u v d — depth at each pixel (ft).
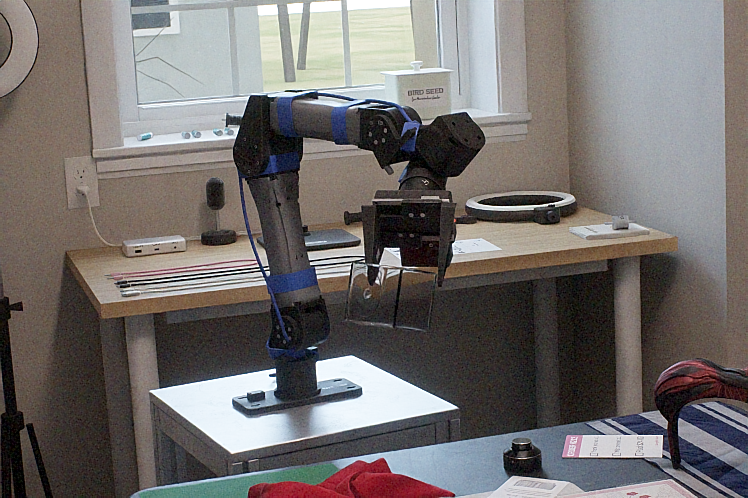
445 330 11.976
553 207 11.015
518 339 12.184
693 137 10.096
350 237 10.652
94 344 11.138
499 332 12.122
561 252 9.993
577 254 10.031
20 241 10.850
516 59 11.727
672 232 10.523
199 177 11.173
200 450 7.040
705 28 9.789
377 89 12.086
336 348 11.721
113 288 9.537
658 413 7.007
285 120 6.981
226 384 7.728
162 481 7.670
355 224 11.404
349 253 10.273
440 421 7.082
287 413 7.168
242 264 10.091
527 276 10.193
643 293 11.050
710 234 10.017
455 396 12.097
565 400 12.405
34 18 10.101
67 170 10.853
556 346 11.922
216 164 11.177
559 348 12.310
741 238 9.861
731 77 9.645
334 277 9.540
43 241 10.900
